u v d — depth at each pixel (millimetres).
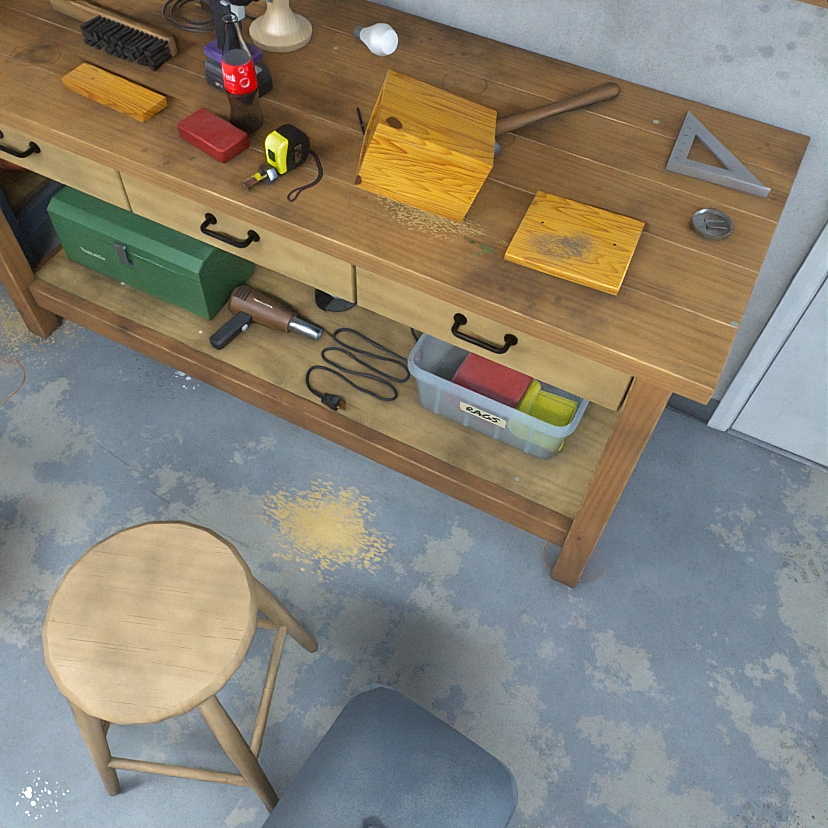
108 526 2024
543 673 1846
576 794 1706
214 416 2217
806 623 1929
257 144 1469
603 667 1857
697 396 1209
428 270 1304
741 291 1295
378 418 1985
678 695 1826
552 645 1883
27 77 1563
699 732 1782
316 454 2157
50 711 1773
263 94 1543
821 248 1679
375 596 1939
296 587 1947
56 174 1677
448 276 1298
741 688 1839
